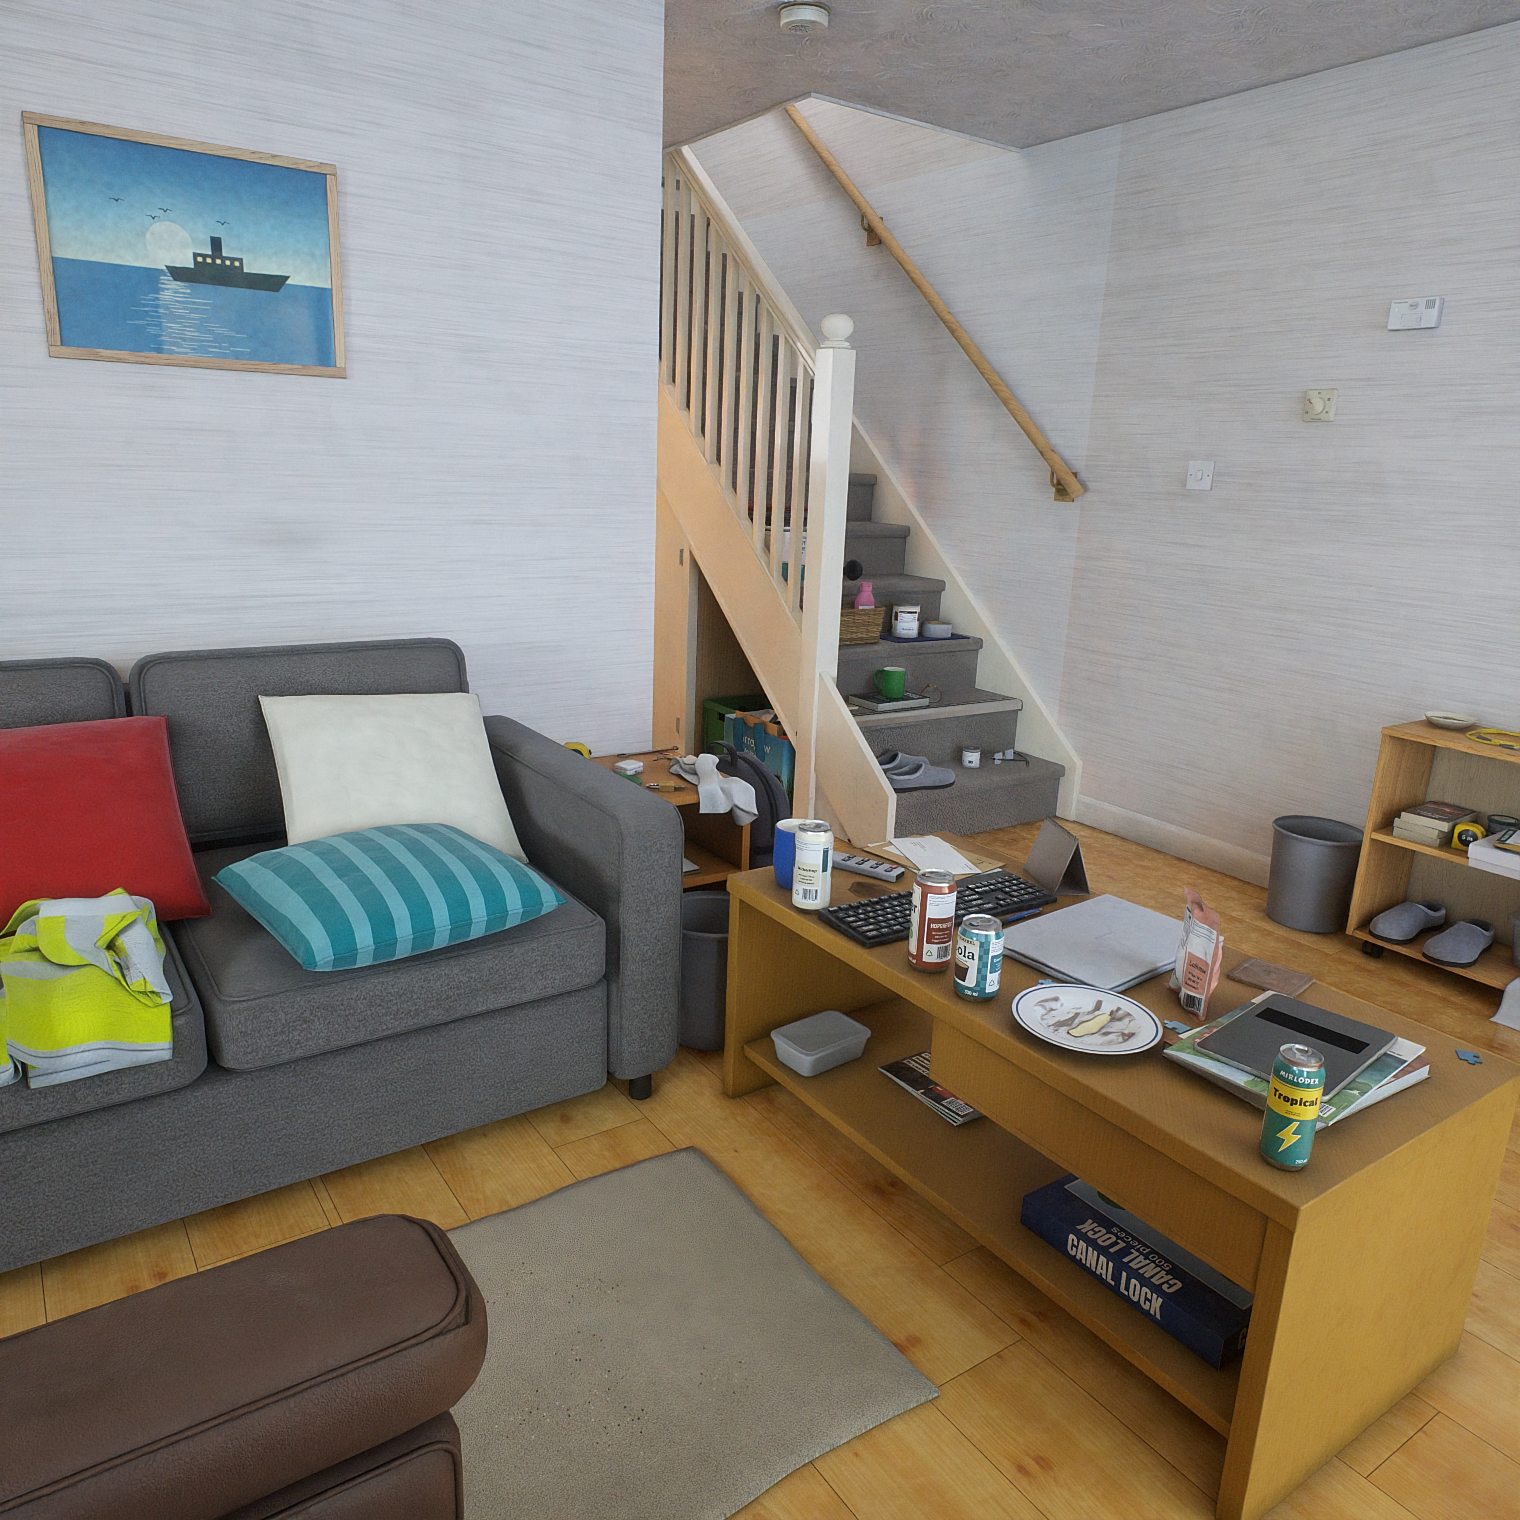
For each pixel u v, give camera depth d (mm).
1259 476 3289
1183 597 3541
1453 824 2754
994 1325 1621
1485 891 2896
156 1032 1541
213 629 2294
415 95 2278
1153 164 3459
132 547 2179
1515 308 2708
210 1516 704
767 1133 2060
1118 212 3580
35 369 2029
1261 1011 1551
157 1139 1621
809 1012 2229
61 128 1957
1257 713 3378
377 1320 772
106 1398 688
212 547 2258
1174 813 3657
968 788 3705
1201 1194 1305
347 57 2194
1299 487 3194
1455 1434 1467
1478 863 2613
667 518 4354
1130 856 3638
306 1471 734
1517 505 2751
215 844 2208
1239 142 3227
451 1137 2009
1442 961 2716
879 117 4417
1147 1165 1365
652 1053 2068
